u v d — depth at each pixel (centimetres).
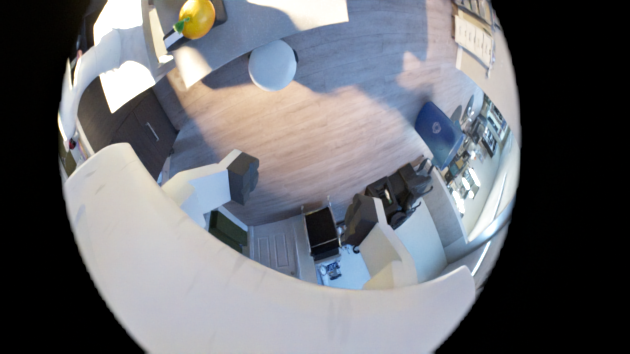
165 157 94.4
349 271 255.6
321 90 125.0
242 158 7.0
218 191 6.1
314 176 195.5
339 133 157.2
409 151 211.3
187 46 27.9
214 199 6.0
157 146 87.0
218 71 101.3
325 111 138.3
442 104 156.9
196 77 33.4
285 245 230.5
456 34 68.6
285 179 189.8
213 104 116.4
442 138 114.5
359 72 118.1
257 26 29.5
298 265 198.4
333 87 124.6
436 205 217.3
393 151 198.4
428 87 133.8
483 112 218.9
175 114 112.7
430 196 245.7
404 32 93.4
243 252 234.9
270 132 143.3
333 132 155.1
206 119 123.3
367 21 90.5
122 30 16.3
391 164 220.4
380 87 129.1
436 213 214.0
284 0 26.6
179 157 143.4
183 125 121.4
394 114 153.2
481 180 146.7
